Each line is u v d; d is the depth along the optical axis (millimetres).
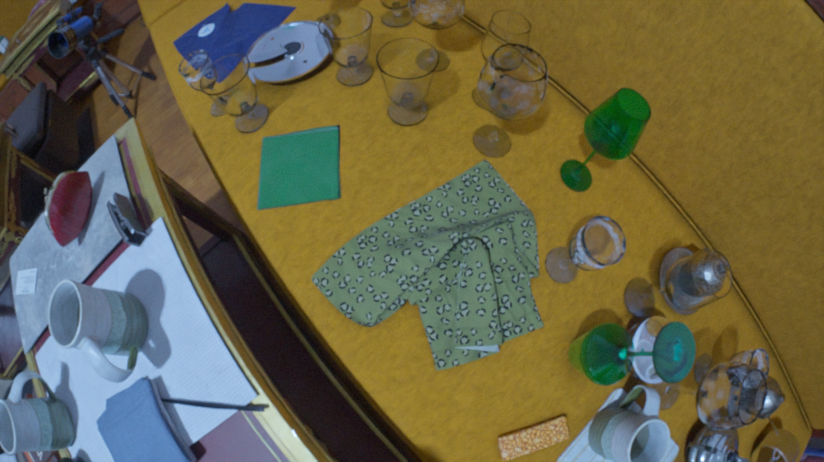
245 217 598
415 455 821
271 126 657
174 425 318
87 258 389
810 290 329
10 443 179
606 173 619
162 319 366
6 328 757
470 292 523
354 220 585
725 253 514
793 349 397
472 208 590
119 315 307
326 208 592
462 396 486
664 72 436
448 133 646
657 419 345
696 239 570
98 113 1282
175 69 743
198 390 337
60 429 261
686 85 413
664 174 569
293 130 651
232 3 837
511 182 610
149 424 300
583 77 600
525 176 614
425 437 465
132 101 1289
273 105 676
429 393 489
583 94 632
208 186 1110
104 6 1297
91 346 250
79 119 1271
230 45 731
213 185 1111
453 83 691
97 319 269
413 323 526
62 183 348
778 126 294
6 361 704
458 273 528
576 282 544
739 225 452
